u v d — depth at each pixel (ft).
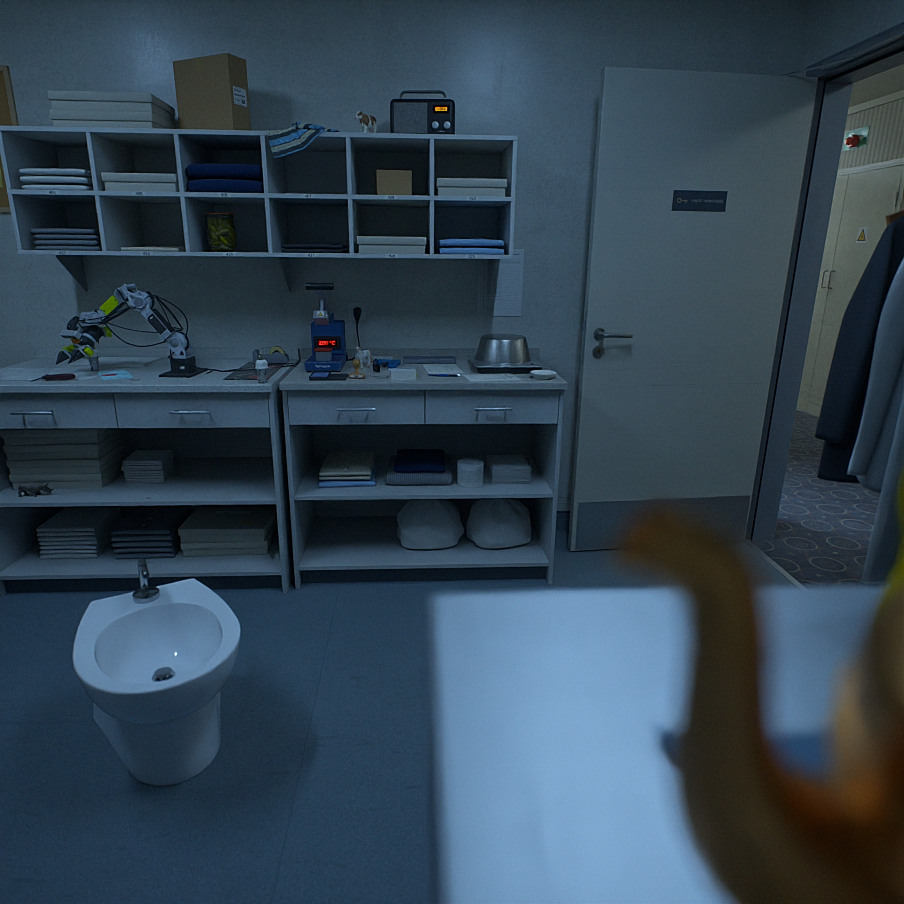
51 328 9.727
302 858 5.092
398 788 5.765
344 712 6.709
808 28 9.002
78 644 5.612
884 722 0.517
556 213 9.630
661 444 9.996
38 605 8.662
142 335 9.829
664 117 8.585
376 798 5.657
